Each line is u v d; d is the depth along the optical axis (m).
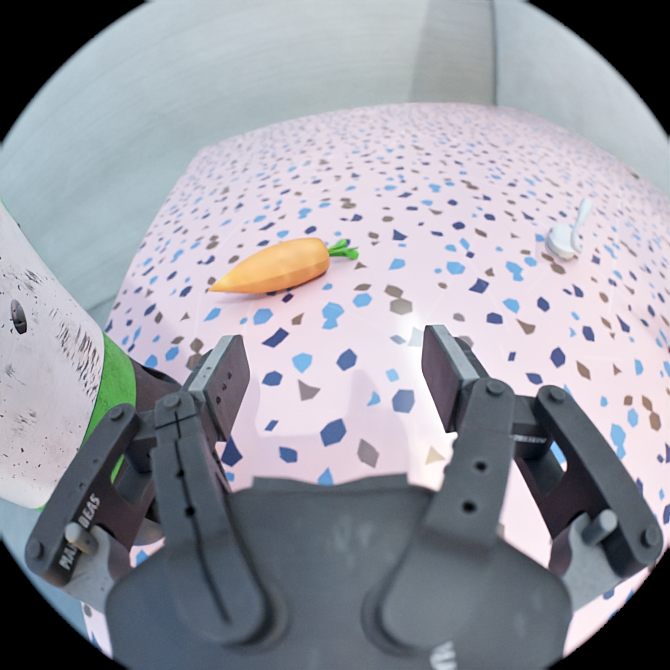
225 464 0.180
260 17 0.689
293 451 0.181
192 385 0.080
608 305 0.201
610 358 0.172
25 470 0.064
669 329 0.167
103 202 1.199
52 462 0.078
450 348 0.090
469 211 0.308
